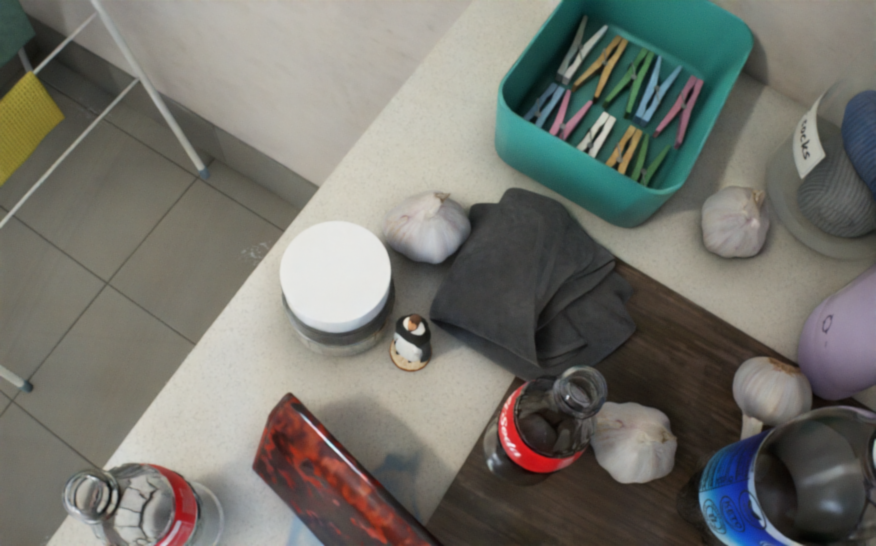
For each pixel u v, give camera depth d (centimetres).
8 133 111.1
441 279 53.5
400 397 49.9
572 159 51.2
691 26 59.6
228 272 149.0
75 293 144.4
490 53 62.2
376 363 50.7
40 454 131.2
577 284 51.6
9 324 140.5
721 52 59.6
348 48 97.3
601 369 51.4
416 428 49.1
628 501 47.9
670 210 57.5
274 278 52.5
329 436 41.1
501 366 50.1
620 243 55.9
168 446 47.2
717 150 60.2
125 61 144.6
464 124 59.1
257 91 122.9
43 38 158.7
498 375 51.0
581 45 61.6
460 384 50.6
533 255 51.0
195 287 147.1
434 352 51.3
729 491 39.7
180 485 37.2
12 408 134.0
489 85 60.8
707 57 61.0
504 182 57.2
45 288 144.2
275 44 106.8
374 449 48.3
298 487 43.6
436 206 48.9
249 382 49.4
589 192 53.7
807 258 56.8
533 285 50.0
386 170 56.8
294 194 150.4
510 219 53.1
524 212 53.6
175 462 46.9
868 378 46.4
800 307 55.0
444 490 47.6
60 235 149.1
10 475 129.0
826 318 50.1
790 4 56.1
